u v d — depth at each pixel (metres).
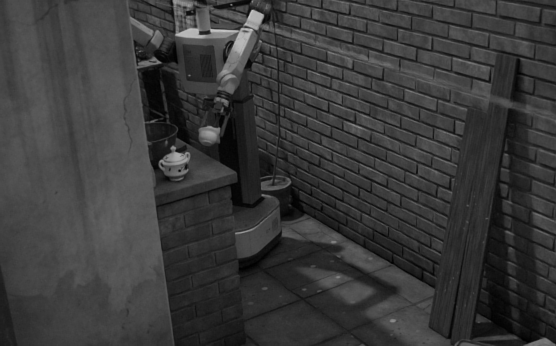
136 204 3.494
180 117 6.865
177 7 5.699
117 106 3.335
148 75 7.215
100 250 3.468
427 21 4.111
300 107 5.286
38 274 3.360
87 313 3.517
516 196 3.901
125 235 3.507
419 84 4.275
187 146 4.271
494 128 3.787
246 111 4.876
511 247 4.021
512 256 4.023
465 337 4.027
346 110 4.867
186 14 5.260
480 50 3.859
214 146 5.025
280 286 4.736
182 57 4.675
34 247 3.321
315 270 4.872
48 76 3.164
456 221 4.074
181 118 6.851
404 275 4.748
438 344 4.122
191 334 4.063
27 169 3.221
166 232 3.835
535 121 3.691
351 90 4.782
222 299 4.093
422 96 4.276
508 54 3.731
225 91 4.063
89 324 3.536
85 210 3.387
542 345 3.847
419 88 4.283
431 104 4.234
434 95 4.200
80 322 3.512
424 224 4.528
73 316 3.488
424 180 4.436
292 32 5.143
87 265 3.457
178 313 3.987
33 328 3.413
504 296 4.135
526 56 3.638
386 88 4.510
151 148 3.923
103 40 3.233
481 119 3.920
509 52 3.714
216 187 3.886
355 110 4.807
